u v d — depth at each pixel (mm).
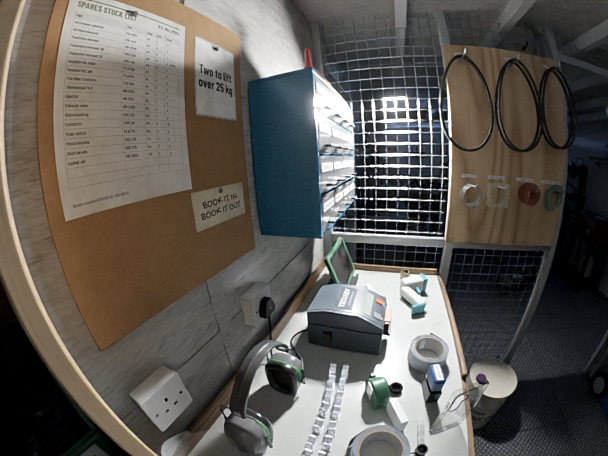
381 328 529
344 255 978
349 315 552
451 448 256
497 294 1893
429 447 275
